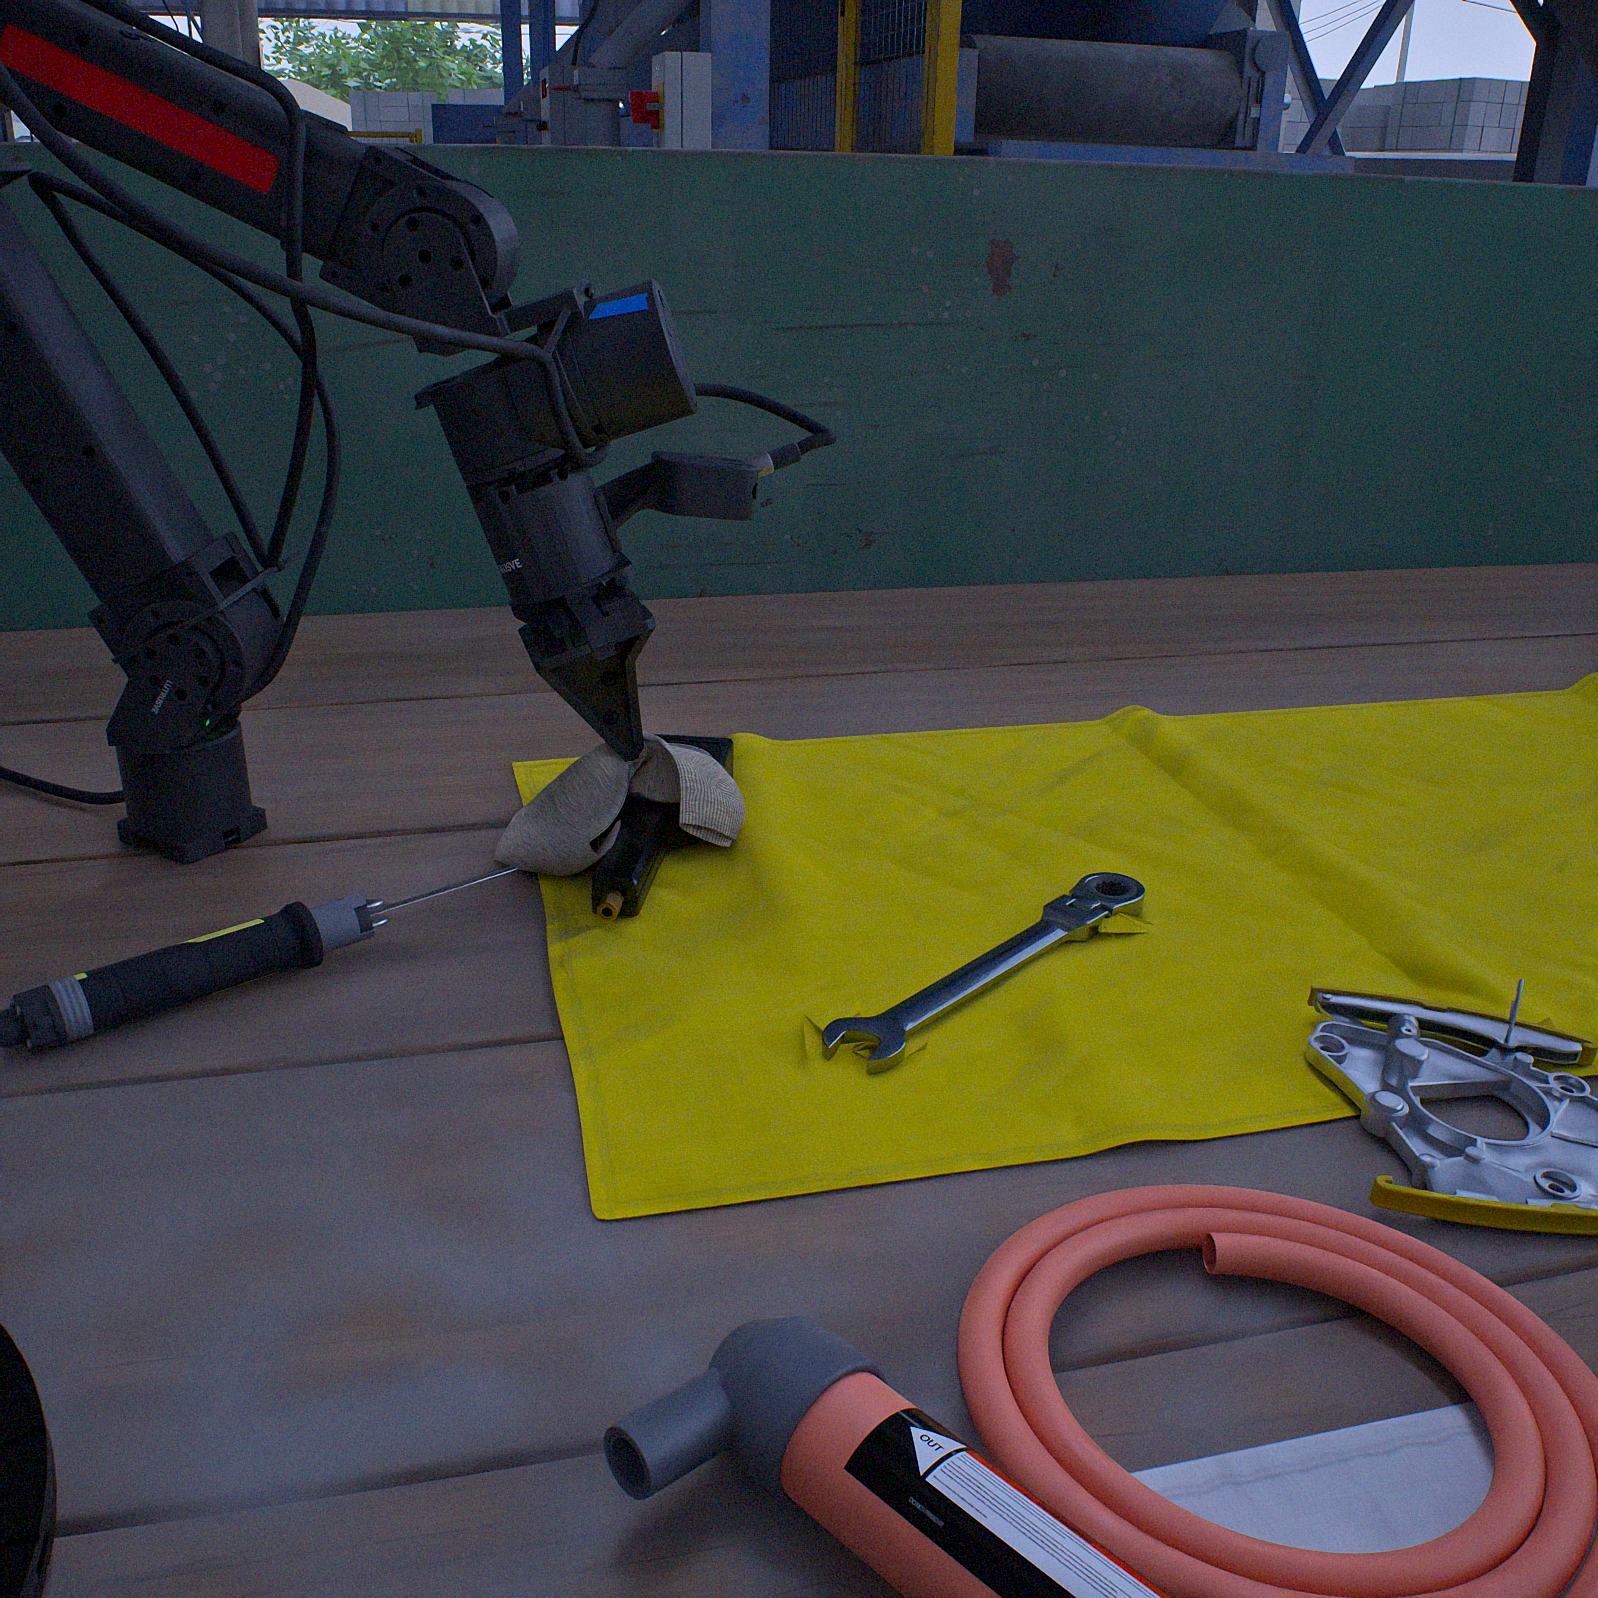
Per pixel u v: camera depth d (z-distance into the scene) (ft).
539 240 3.485
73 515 2.172
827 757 2.861
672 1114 1.777
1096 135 11.532
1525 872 2.457
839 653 3.494
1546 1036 1.913
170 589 2.232
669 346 2.085
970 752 2.904
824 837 2.515
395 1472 1.288
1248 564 4.304
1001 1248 1.481
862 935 2.200
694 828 2.363
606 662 2.353
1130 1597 1.032
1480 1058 1.865
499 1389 1.373
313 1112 1.771
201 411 3.451
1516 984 2.107
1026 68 11.001
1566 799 2.757
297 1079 1.833
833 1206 1.637
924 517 4.002
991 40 11.007
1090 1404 1.376
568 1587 1.181
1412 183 3.957
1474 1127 1.795
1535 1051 1.911
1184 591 4.098
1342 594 4.119
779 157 3.541
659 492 2.272
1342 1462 1.309
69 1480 1.258
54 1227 1.562
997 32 11.304
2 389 2.095
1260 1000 2.054
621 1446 1.222
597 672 2.356
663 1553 1.214
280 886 2.317
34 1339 1.410
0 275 2.041
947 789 2.728
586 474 2.238
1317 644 3.665
